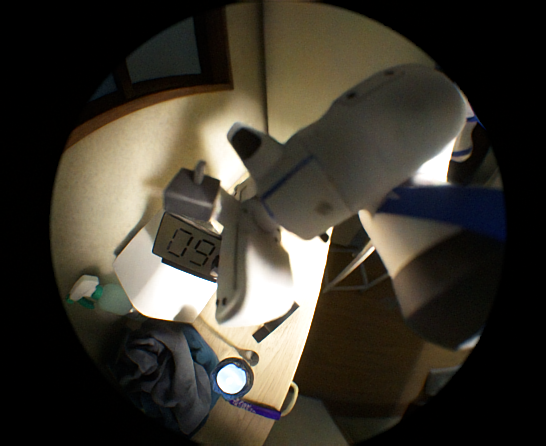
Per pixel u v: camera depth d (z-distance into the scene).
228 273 0.124
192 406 0.111
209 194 0.106
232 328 0.278
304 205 0.088
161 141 0.273
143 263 0.184
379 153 0.064
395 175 0.071
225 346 0.250
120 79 0.124
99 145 0.137
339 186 0.077
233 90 0.419
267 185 0.094
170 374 0.146
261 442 0.108
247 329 0.278
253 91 0.526
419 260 0.054
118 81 0.126
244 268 0.093
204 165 0.098
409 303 0.055
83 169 0.122
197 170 0.096
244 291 0.085
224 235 0.169
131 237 0.267
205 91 0.309
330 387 0.612
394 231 0.081
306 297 0.325
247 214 0.136
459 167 0.664
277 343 0.259
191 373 0.156
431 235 0.052
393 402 0.433
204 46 0.251
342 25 0.231
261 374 0.215
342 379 0.638
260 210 0.155
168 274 0.184
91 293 0.134
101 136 0.134
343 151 0.071
